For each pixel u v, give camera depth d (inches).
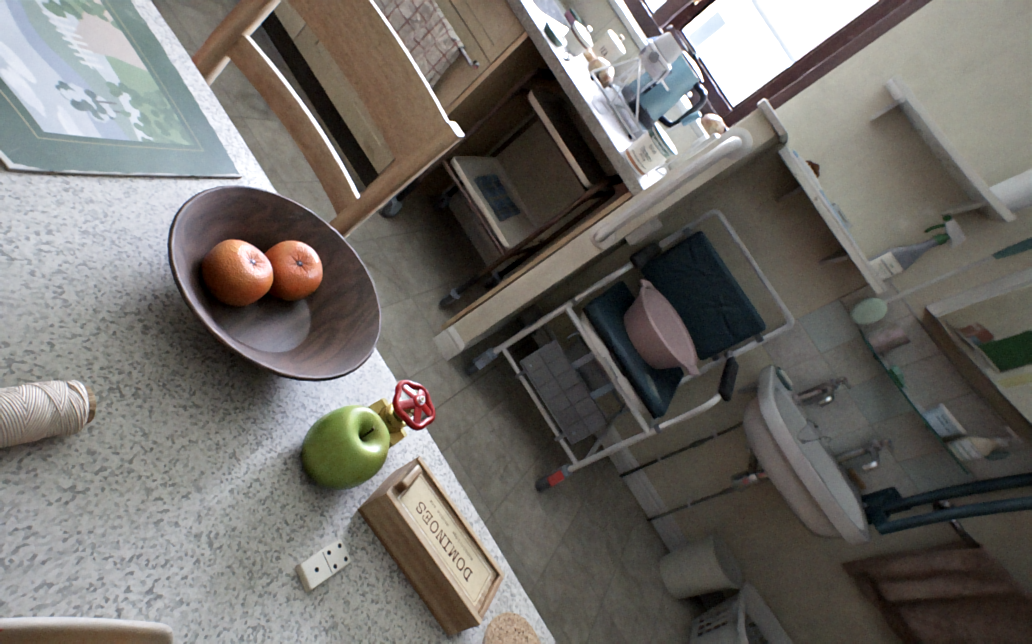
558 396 78.79
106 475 17.26
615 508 95.02
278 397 22.73
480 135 89.78
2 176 19.72
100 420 17.85
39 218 19.72
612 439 101.30
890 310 79.79
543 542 77.06
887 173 76.78
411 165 37.41
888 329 77.57
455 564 22.93
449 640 23.05
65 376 17.81
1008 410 77.82
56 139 21.43
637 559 92.25
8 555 15.30
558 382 78.83
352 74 38.81
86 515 16.52
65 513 16.26
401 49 37.52
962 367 78.38
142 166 23.37
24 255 18.82
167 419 19.25
